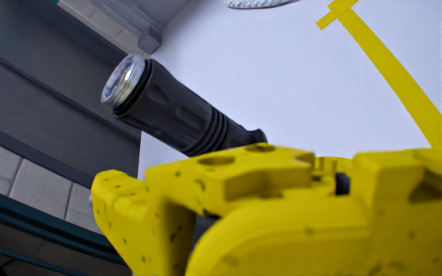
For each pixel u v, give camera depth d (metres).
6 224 0.951
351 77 0.182
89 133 1.451
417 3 0.169
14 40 1.323
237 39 0.305
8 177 0.905
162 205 0.052
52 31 1.576
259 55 0.263
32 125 1.213
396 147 0.141
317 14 0.235
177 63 0.382
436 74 0.142
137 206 0.065
